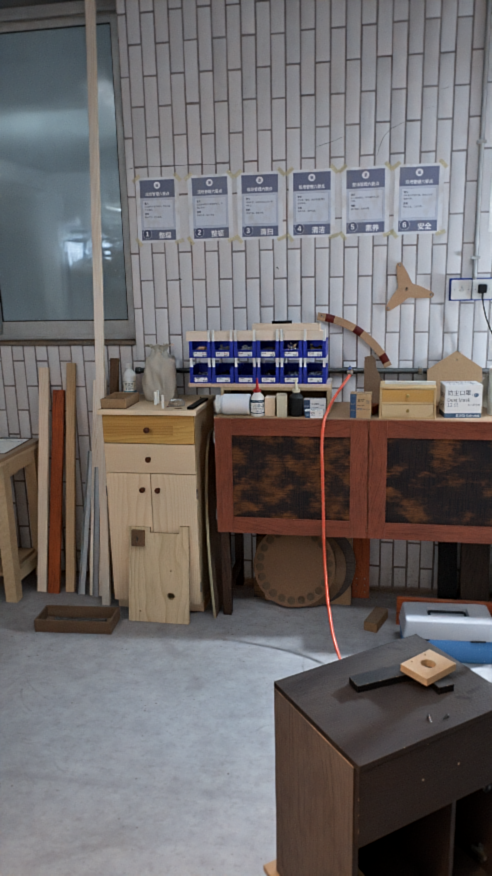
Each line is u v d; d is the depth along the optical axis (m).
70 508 3.512
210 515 3.223
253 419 2.964
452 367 3.122
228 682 2.720
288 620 3.195
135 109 3.160
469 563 3.308
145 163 3.207
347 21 2.921
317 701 1.474
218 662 2.862
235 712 2.533
